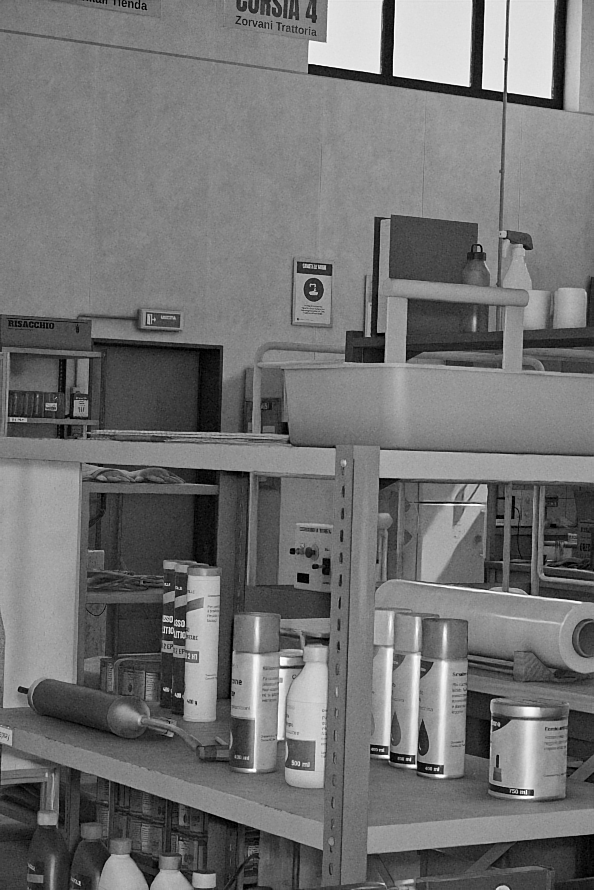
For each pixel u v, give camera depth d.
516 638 5.161
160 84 14.069
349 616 2.386
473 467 2.480
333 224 14.811
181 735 2.921
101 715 3.076
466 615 5.337
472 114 15.433
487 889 2.287
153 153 14.050
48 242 13.656
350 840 2.392
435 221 5.647
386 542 13.325
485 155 15.501
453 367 2.483
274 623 2.781
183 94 14.162
